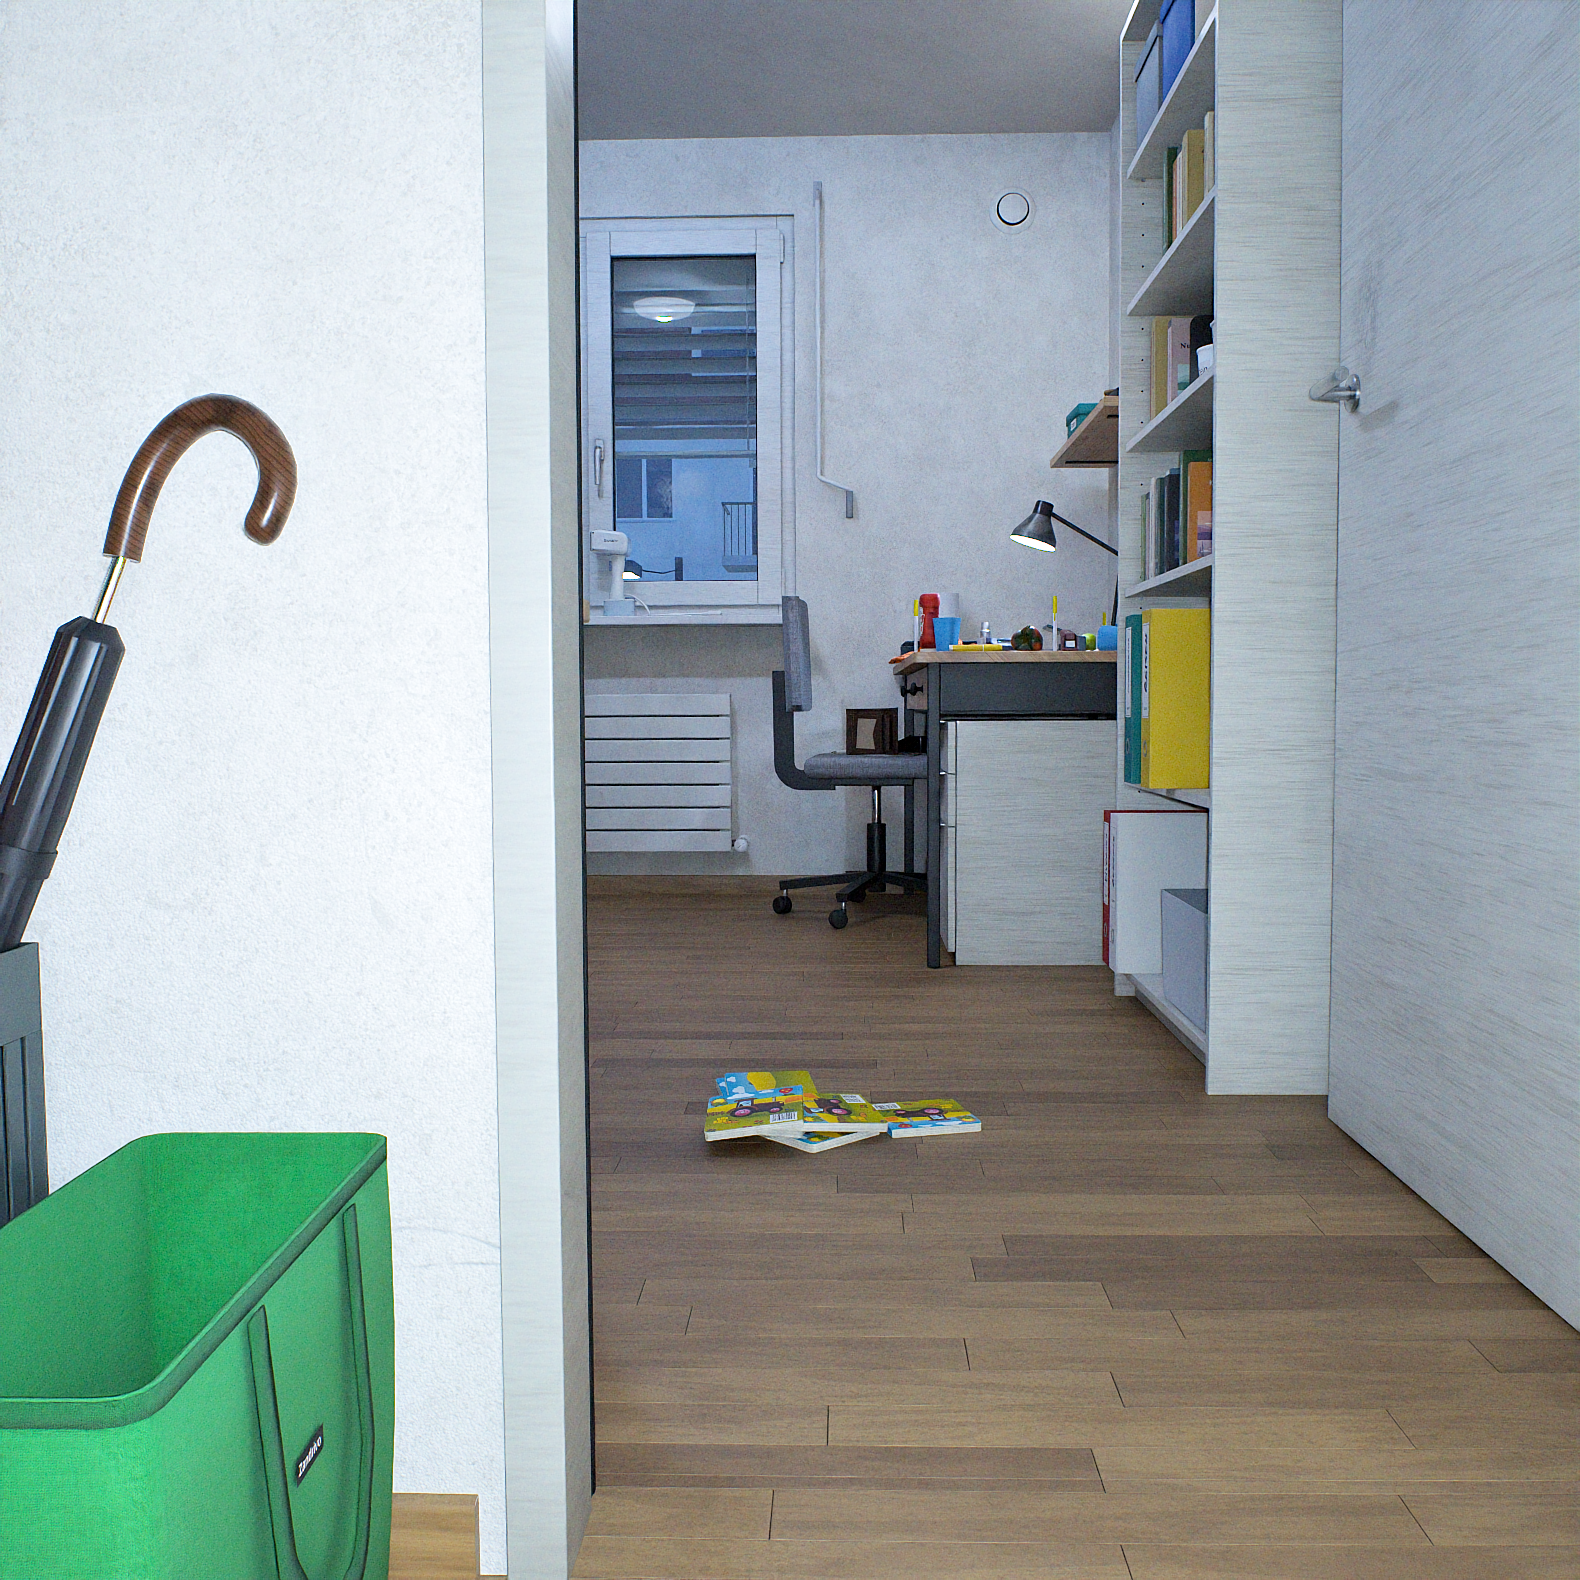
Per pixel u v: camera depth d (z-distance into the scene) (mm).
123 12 968
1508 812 1539
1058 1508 1105
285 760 994
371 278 973
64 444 986
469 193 967
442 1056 1002
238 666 991
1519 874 1514
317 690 990
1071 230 4609
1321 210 2198
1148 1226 1707
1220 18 2187
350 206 970
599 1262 1605
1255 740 2248
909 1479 1149
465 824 992
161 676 993
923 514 4677
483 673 986
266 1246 979
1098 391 4636
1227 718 2247
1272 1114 2169
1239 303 2210
